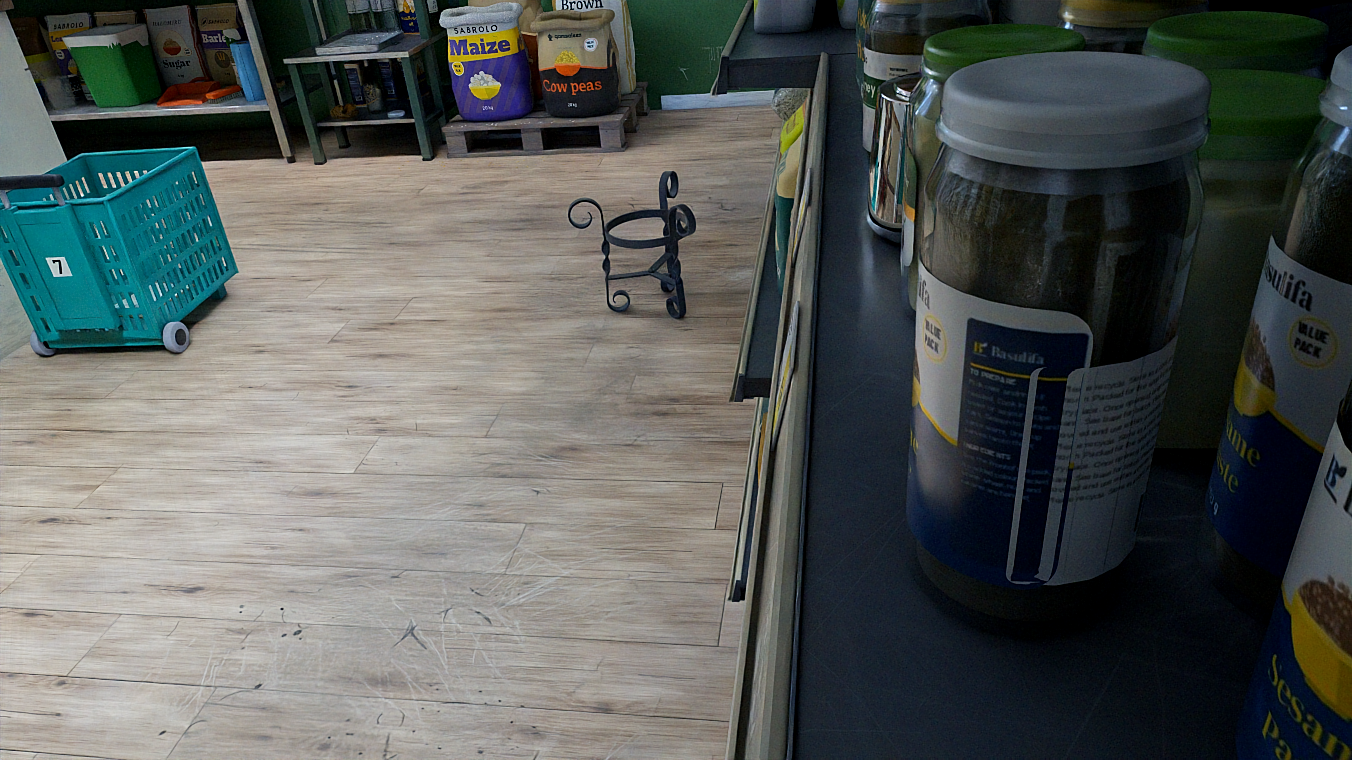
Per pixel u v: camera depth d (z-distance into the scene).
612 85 3.622
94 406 2.256
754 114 3.962
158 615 1.602
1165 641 0.268
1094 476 0.242
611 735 1.311
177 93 4.086
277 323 2.574
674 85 4.095
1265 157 0.283
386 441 2.013
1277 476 0.249
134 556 1.746
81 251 2.281
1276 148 0.282
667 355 2.233
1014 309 0.223
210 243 2.722
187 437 2.096
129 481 1.964
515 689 1.397
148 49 4.023
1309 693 0.182
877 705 0.257
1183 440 0.334
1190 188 0.315
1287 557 0.254
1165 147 0.203
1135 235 0.213
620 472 1.845
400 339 2.426
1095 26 0.457
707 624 1.477
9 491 1.970
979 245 0.226
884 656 0.272
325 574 1.657
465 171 3.619
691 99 4.103
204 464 1.995
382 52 3.582
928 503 0.271
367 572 1.652
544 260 2.796
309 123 3.776
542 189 3.357
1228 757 0.235
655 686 1.379
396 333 2.458
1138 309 0.224
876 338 0.434
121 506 1.888
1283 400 0.241
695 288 2.541
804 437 0.367
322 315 2.594
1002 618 0.281
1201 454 0.340
